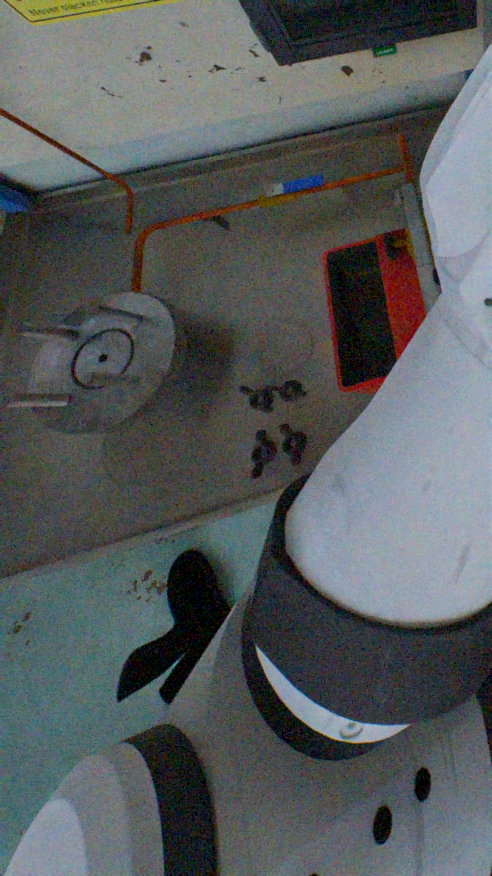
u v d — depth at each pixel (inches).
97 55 21.17
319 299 28.81
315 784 4.29
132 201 29.18
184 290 28.97
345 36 20.42
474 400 4.34
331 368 26.95
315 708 4.27
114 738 40.73
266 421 25.63
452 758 5.19
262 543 47.24
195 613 41.87
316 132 33.54
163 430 25.37
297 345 27.52
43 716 41.31
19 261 29.65
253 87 25.60
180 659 39.66
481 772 5.33
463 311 4.41
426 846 4.55
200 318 28.18
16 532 23.20
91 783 3.89
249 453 24.91
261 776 4.14
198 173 32.47
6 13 18.39
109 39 20.63
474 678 4.55
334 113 32.20
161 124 26.16
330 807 4.21
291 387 25.59
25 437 25.14
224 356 27.19
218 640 4.93
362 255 25.81
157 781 3.86
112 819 3.59
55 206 31.31
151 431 25.34
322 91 27.42
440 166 4.29
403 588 4.26
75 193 30.69
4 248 28.97
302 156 33.61
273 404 26.03
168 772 3.95
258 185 32.47
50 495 23.94
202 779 3.97
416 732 5.14
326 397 26.23
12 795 39.11
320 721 4.26
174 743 4.22
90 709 41.55
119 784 3.79
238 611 5.20
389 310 22.41
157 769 3.96
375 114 33.59
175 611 42.09
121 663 42.97
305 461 24.77
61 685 42.24
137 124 25.65
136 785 3.80
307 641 4.23
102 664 42.92
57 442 25.05
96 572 46.01
